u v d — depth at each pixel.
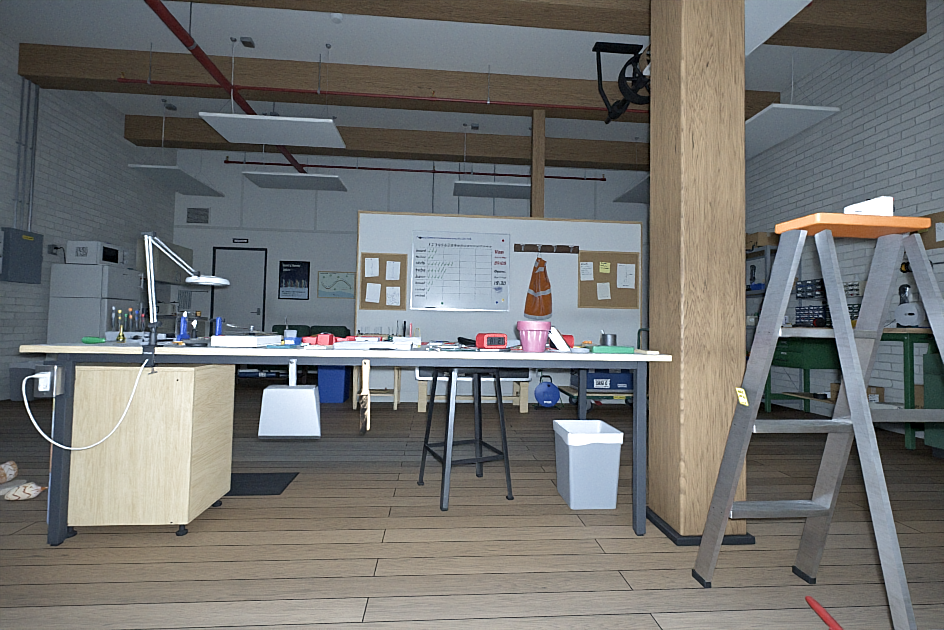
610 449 2.065
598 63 4.404
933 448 3.086
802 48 4.412
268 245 7.416
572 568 1.557
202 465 1.819
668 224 1.896
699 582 1.478
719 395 1.779
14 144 4.544
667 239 1.902
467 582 1.460
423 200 7.648
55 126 5.022
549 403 4.541
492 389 4.901
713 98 1.823
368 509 2.018
